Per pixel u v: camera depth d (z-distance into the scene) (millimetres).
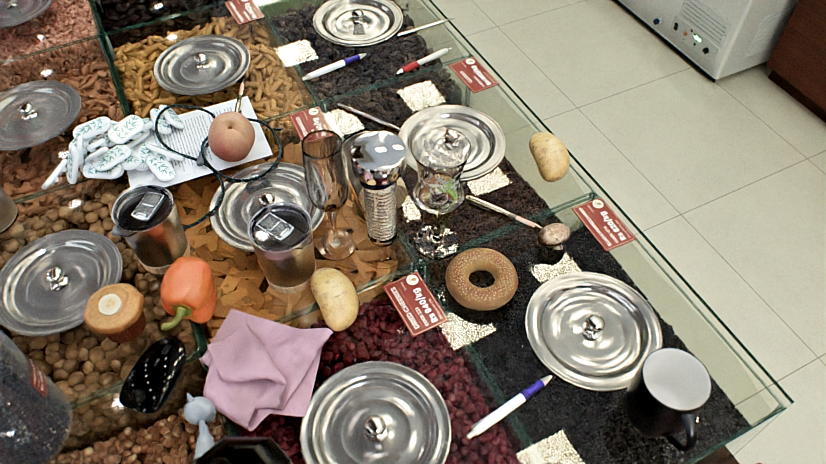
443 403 834
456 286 910
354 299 890
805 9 2334
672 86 2623
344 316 873
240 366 839
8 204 1013
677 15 2649
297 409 831
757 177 2311
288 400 839
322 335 873
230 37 1322
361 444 811
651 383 840
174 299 860
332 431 824
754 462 1683
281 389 825
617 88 2616
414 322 911
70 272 974
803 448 1704
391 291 943
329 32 1348
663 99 2574
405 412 838
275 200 1061
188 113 1184
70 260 989
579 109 2537
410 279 955
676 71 2683
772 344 1897
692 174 2321
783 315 1958
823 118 2490
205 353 881
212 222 1022
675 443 765
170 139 1142
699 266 2072
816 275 2048
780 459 1687
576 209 1037
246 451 708
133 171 1094
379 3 1401
